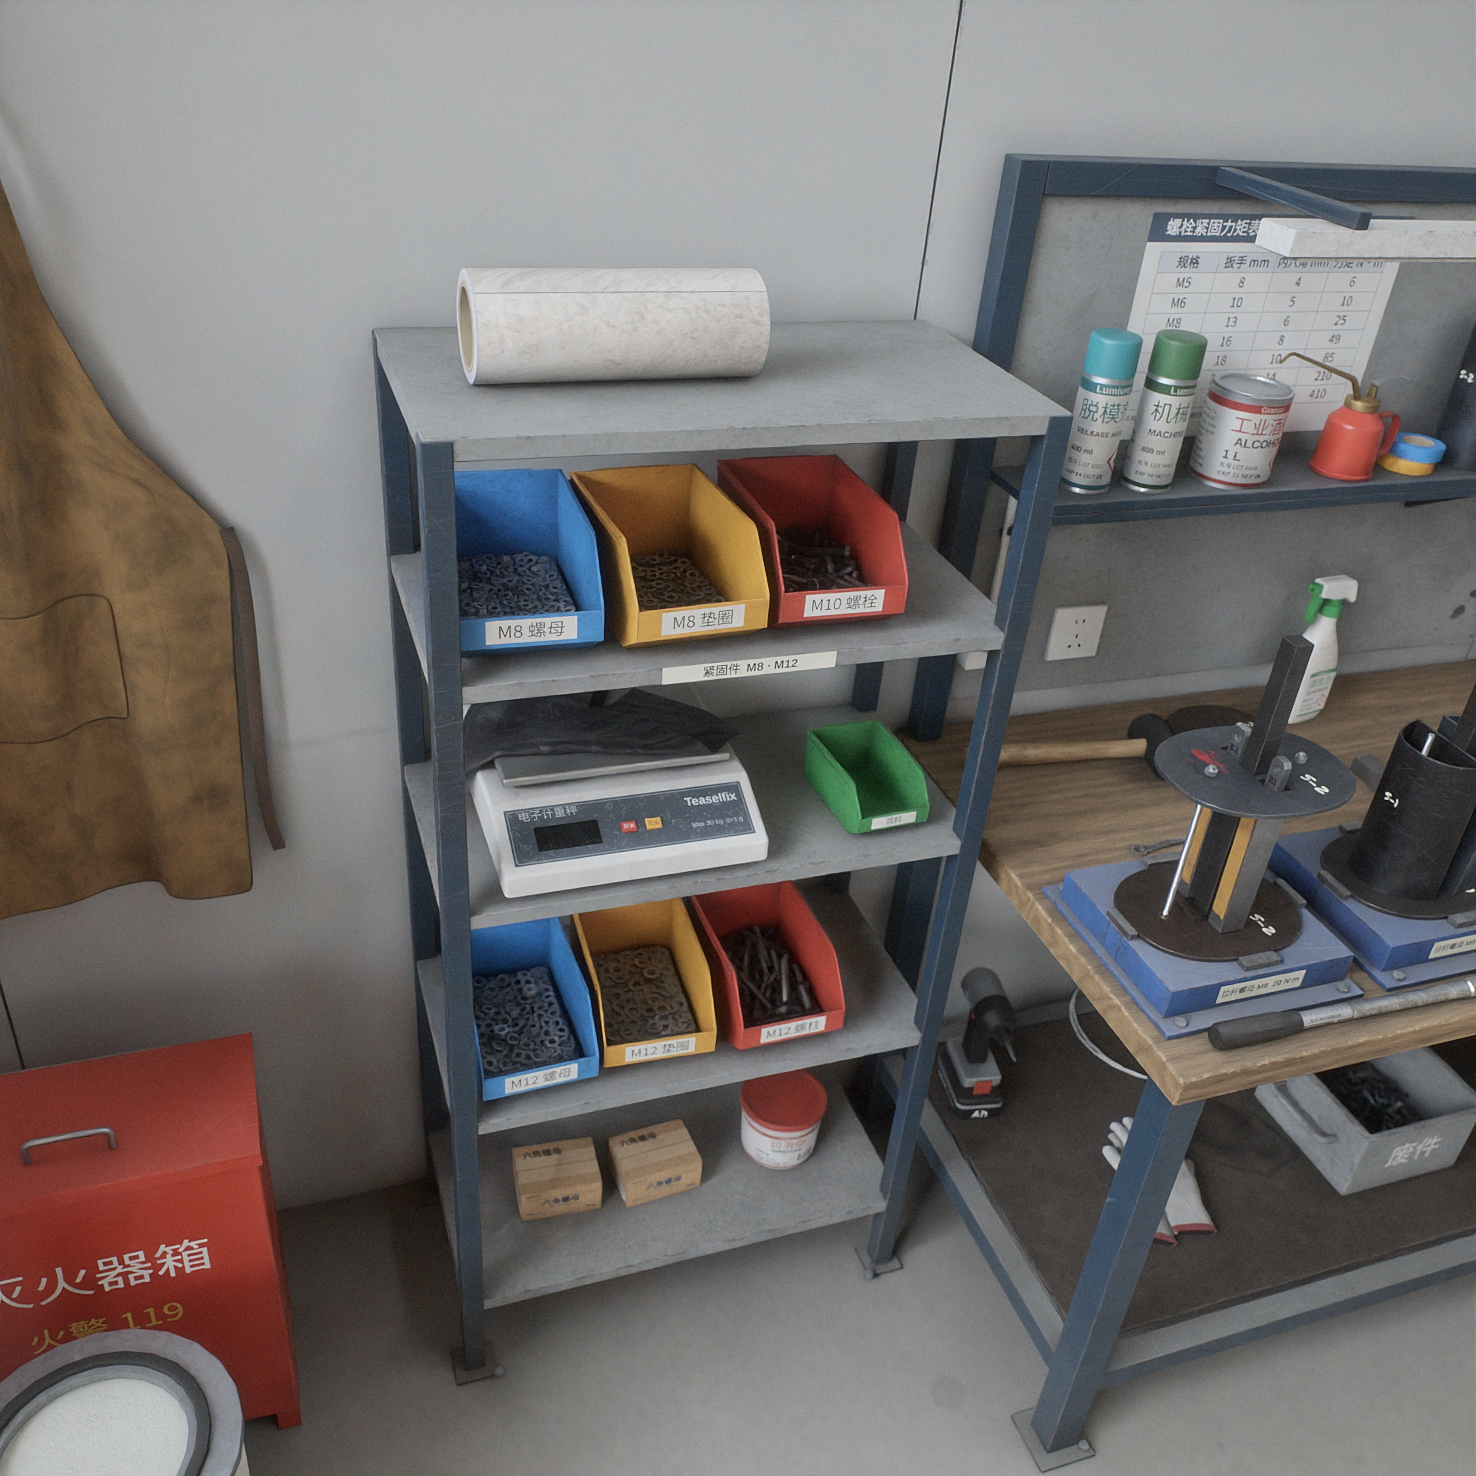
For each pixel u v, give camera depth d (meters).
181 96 1.335
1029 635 2.021
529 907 1.556
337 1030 2.035
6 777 1.598
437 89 1.407
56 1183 1.538
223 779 1.698
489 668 1.409
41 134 1.313
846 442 1.369
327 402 1.539
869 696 1.979
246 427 1.524
